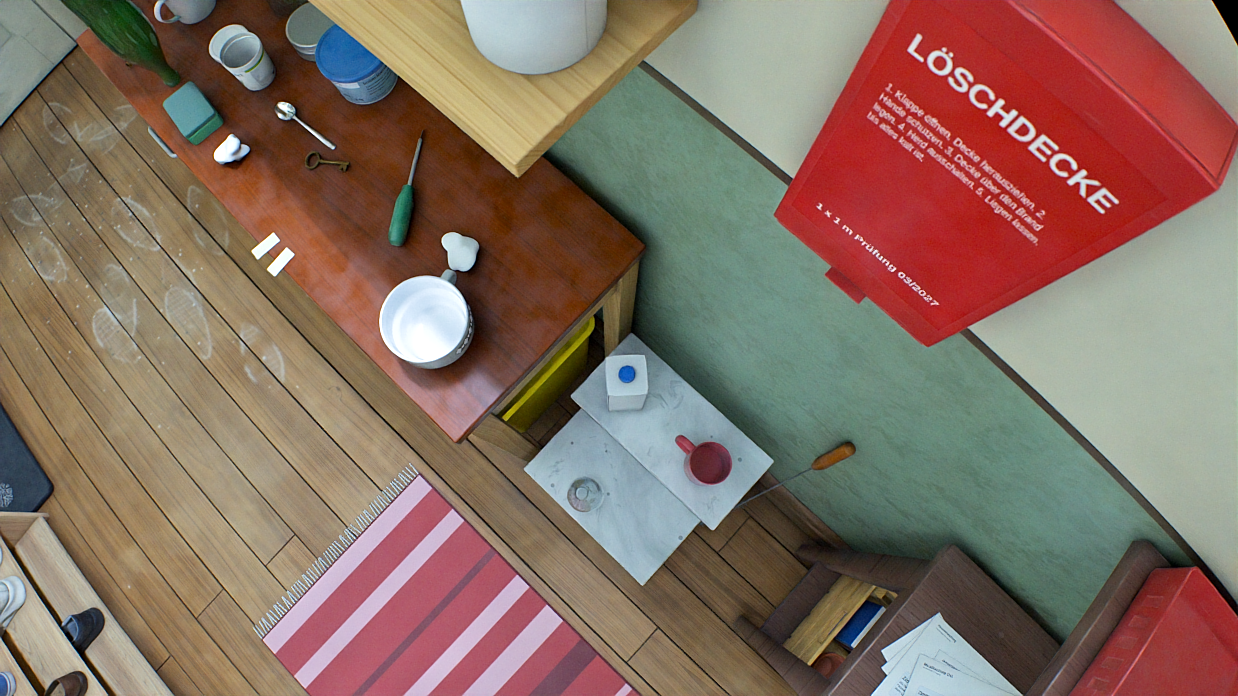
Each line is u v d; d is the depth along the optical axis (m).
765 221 0.675
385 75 0.946
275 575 1.727
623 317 1.225
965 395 0.636
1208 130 0.242
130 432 1.814
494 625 1.684
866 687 0.897
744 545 1.713
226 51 0.946
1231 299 0.317
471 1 0.409
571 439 1.527
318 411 1.811
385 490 1.764
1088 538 0.646
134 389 1.838
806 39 0.435
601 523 1.489
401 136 0.969
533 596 1.696
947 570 0.925
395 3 0.482
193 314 1.878
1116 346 0.424
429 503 1.749
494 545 1.729
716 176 0.678
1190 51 0.241
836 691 0.897
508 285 0.919
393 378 0.898
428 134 0.969
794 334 0.842
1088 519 0.619
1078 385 0.488
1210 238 0.304
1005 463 0.673
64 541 1.756
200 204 1.948
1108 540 0.616
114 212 1.955
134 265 1.916
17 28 1.837
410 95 0.983
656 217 0.883
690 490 1.252
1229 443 0.391
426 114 0.975
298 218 0.948
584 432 1.530
